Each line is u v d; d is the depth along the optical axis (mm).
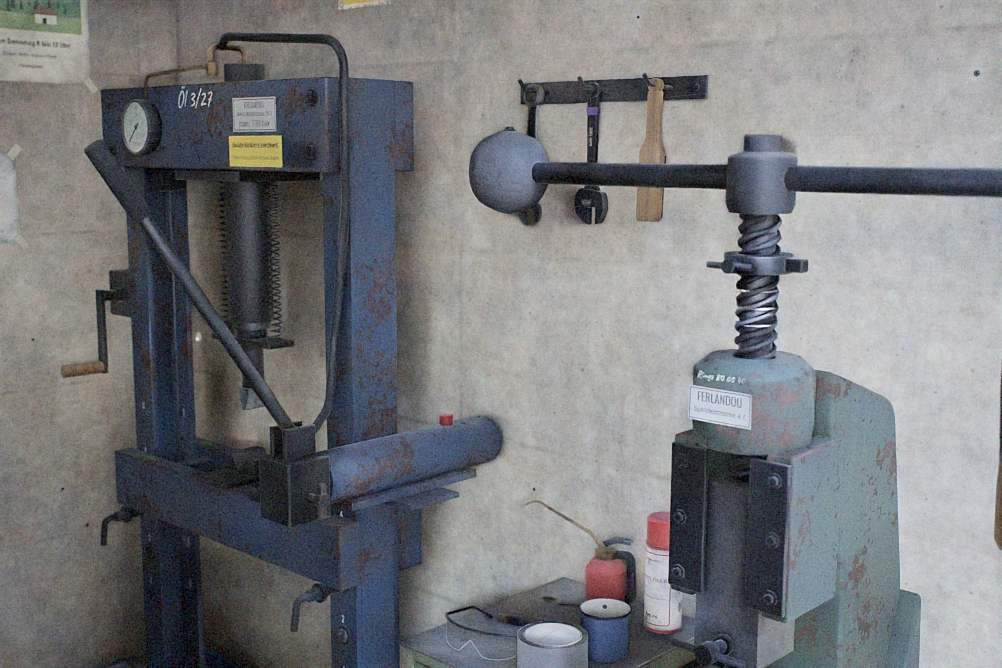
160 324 2666
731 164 1379
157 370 2674
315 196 2758
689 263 2074
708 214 2036
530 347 2352
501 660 1950
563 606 2181
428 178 2495
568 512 2333
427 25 2446
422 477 2118
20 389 2876
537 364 2344
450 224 2466
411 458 2076
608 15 2132
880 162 1816
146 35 3012
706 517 1444
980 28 1692
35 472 2927
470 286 2447
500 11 2306
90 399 3012
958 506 1793
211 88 2232
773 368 1369
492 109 2350
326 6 2656
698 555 1451
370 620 2217
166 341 2682
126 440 3099
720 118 1999
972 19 1699
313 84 2027
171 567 2758
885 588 1603
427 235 2517
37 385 2906
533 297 2332
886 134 1805
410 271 2566
